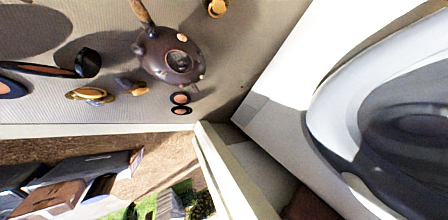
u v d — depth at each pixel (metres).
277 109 0.270
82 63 0.118
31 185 0.706
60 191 0.749
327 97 0.166
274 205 0.177
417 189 0.107
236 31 0.219
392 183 0.114
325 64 0.203
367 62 0.137
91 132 0.219
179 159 2.093
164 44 0.116
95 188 0.853
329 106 0.162
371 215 0.141
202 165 0.311
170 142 1.555
